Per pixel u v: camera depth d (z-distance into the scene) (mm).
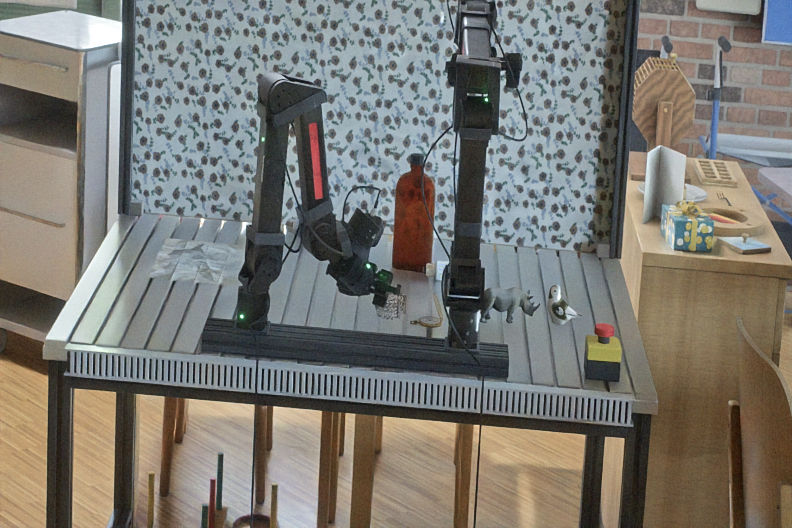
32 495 5425
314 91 3735
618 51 4549
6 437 5795
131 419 4702
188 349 3796
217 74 4587
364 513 4897
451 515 5527
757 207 5202
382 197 4634
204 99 4600
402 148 4609
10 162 6237
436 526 5449
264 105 3753
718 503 4836
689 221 4738
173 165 4633
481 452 5984
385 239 4616
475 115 3694
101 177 6178
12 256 6291
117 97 6032
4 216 6286
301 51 4570
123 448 4728
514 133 4594
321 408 3808
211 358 3770
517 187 4619
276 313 4042
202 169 4633
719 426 4796
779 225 7351
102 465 5658
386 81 4579
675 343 4759
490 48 3845
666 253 4718
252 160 4625
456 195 3776
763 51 7439
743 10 7347
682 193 4938
